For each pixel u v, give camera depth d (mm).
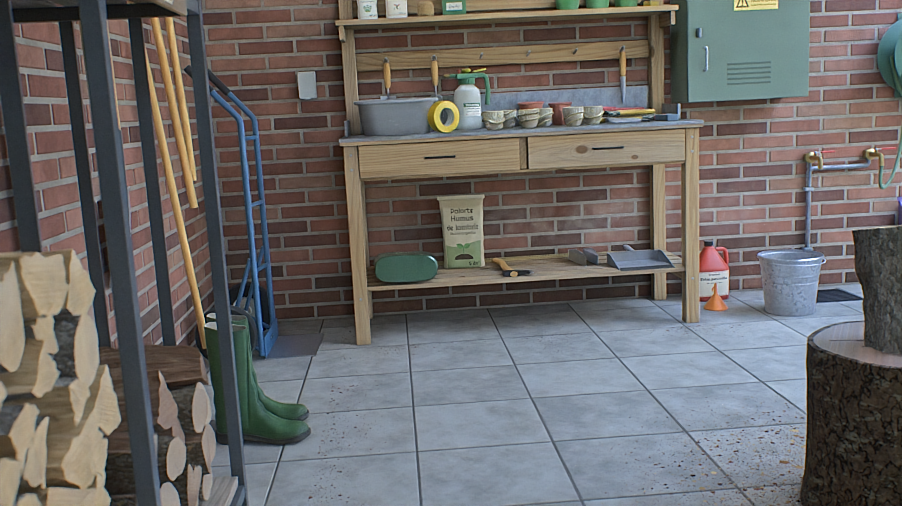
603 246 4360
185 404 1877
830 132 4345
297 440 2697
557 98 4193
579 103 4204
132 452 1384
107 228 1325
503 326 4001
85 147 2002
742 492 2221
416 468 2471
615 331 3816
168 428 1735
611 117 4055
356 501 2280
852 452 1948
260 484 2416
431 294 4342
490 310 4326
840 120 4335
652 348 3529
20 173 1314
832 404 1987
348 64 4069
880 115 4347
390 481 2392
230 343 2087
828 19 4248
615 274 3841
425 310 4357
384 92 4170
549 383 3156
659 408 2846
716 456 2446
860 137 4355
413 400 3053
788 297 3898
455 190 4266
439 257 4315
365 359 3583
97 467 1246
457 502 2244
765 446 2497
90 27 1276
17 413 1020
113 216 1322
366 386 3230
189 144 3314
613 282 4394
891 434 1880
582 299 4399
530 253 4341
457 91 4025
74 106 1985
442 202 4097
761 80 4016
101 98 1293
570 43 4188
